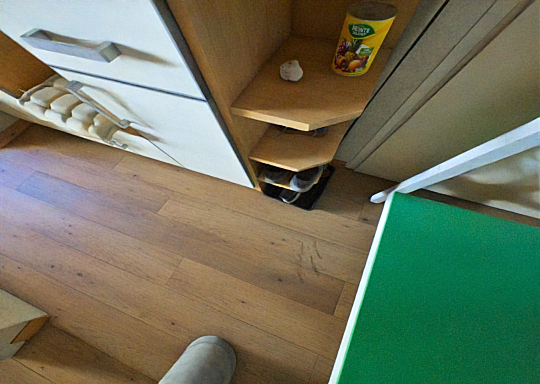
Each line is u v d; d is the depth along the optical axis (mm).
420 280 592
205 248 881
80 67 361
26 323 737
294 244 871
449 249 625
